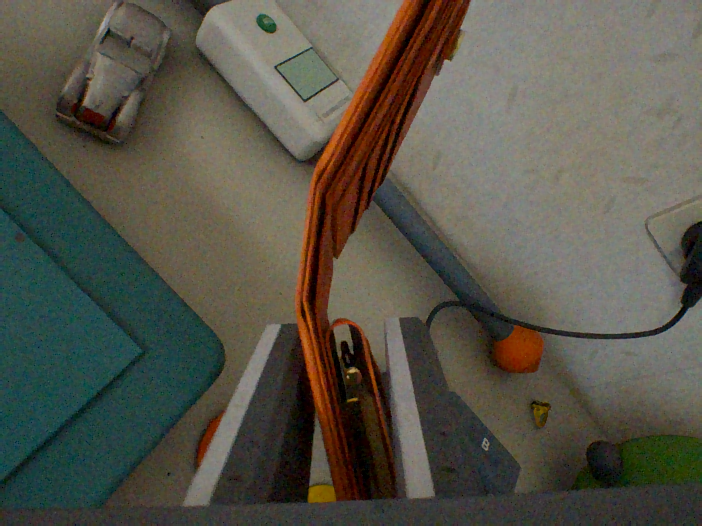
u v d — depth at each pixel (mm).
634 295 423
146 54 302
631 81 328
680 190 353
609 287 431
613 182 375
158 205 291
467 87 387
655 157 349
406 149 450
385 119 102
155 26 309
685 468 367
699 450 376
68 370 164
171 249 286
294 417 75
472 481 52
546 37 338
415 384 72
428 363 79
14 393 152
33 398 154
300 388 83
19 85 264
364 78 84
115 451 166
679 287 398
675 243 370
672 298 407
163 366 187
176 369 189
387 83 100
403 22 85
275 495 58
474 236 471
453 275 398
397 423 64
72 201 188
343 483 78
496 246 465
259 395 72
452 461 55
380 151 123
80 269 181
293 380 79
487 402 412
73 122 268
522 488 400
